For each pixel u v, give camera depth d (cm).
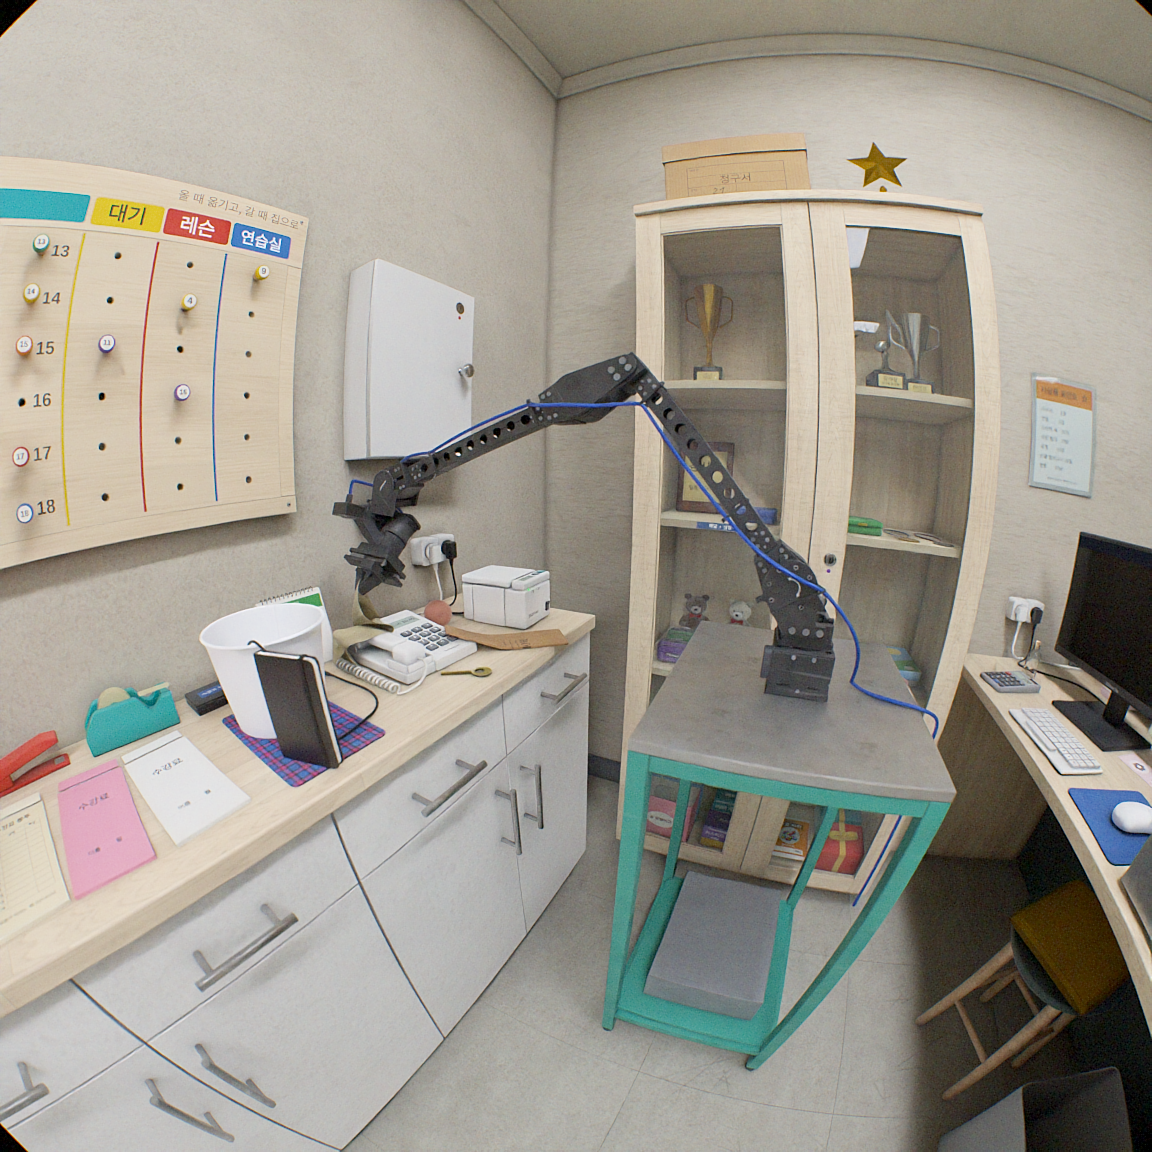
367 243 69.5
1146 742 40.5
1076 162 41.9
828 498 81.0
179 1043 17.1
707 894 86.3
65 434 30.1
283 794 37.8
